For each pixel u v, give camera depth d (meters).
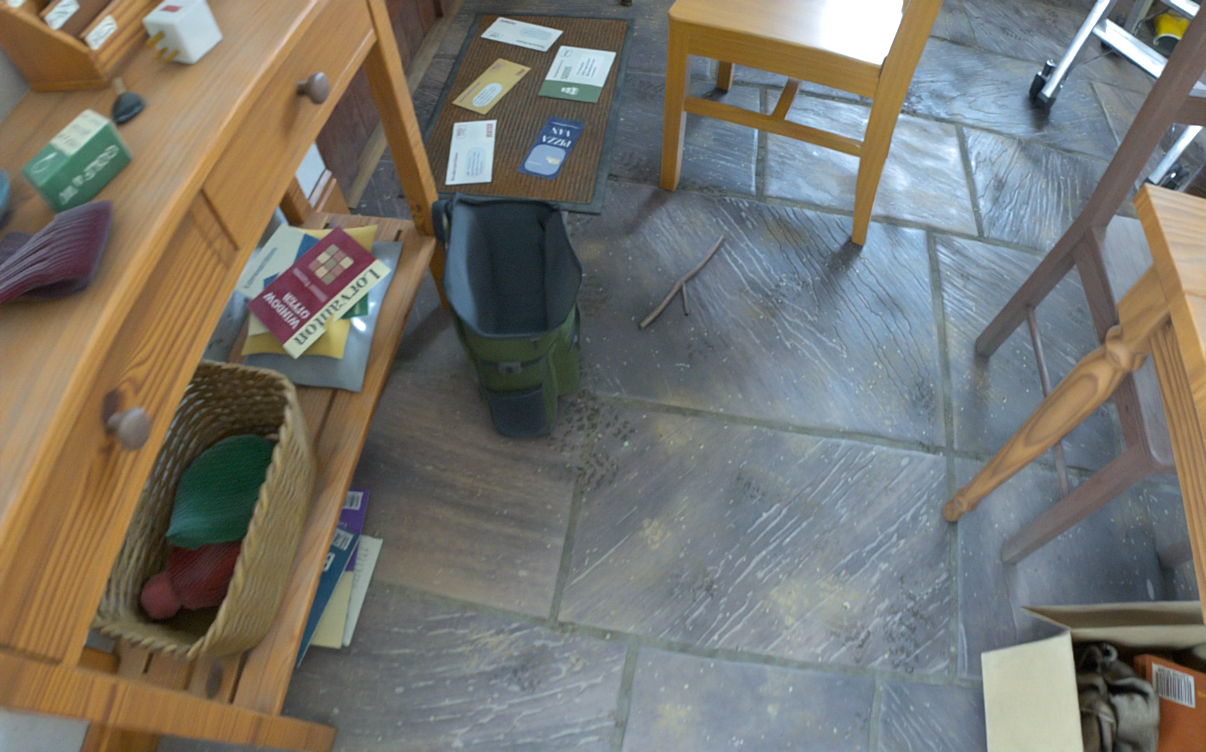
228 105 0.603
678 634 1.124
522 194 1.601
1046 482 1.210
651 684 1.088
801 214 1.551
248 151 0.658
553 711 1.073
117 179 0.566
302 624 0.925
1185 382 0.565
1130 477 0.811
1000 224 1.528
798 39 1.162
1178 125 1.732
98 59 0.620
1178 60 0.707
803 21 1.192
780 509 1.219
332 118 1.479
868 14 1.208
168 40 0.625
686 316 1.427
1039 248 1.491
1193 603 0.948
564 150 1.662
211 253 0.630
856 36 1.169
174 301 0.586
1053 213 1.545
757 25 1.184
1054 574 1.121
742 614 1.135
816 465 1.255
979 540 1.167
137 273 0.515
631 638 1.128
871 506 1.211
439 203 0.979
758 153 1.654
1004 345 1.362
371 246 1.166
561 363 1.194
